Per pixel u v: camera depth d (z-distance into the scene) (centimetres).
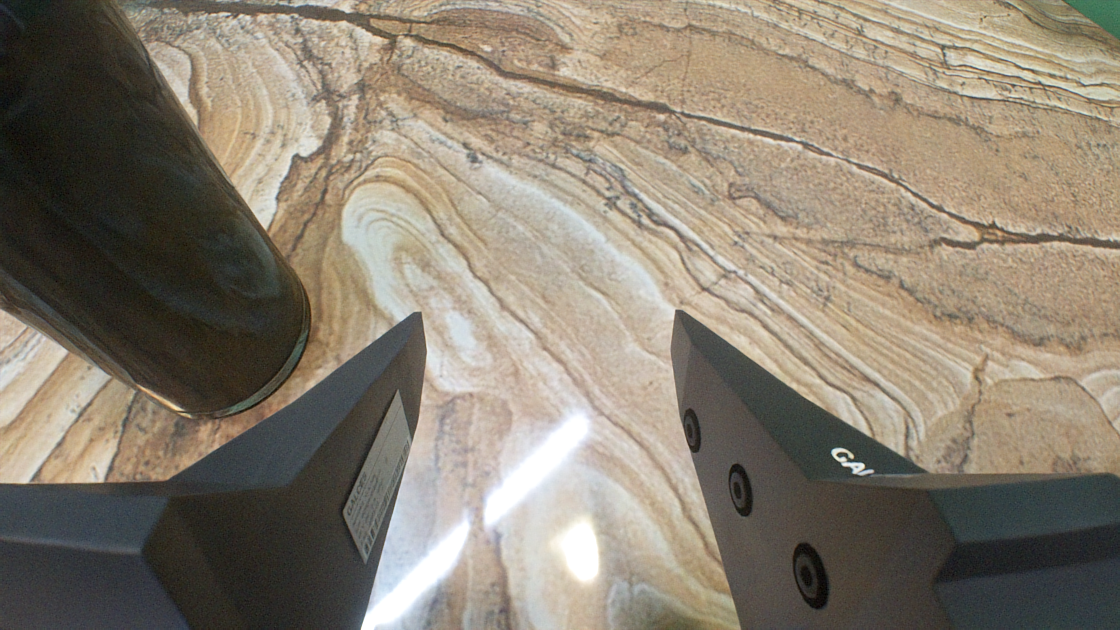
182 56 29.0
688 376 11.4
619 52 29.8
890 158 27.7
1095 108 30.3
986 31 32.3
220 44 29.4
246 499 6.3
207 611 5.6
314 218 25.1
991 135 28.8
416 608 19.1
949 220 26.4
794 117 28.5
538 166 26.6
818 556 7.2
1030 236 26.2
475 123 27.5
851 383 22.9
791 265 25.0
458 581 19.5
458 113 27.7
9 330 22.4
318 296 23.6
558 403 22.2
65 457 20.5
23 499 5.0
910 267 25.2
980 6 33.3
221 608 5.9
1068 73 31.4
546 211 25.6
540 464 21.2
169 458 20.7
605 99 28.4
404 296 23.8
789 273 24.8
